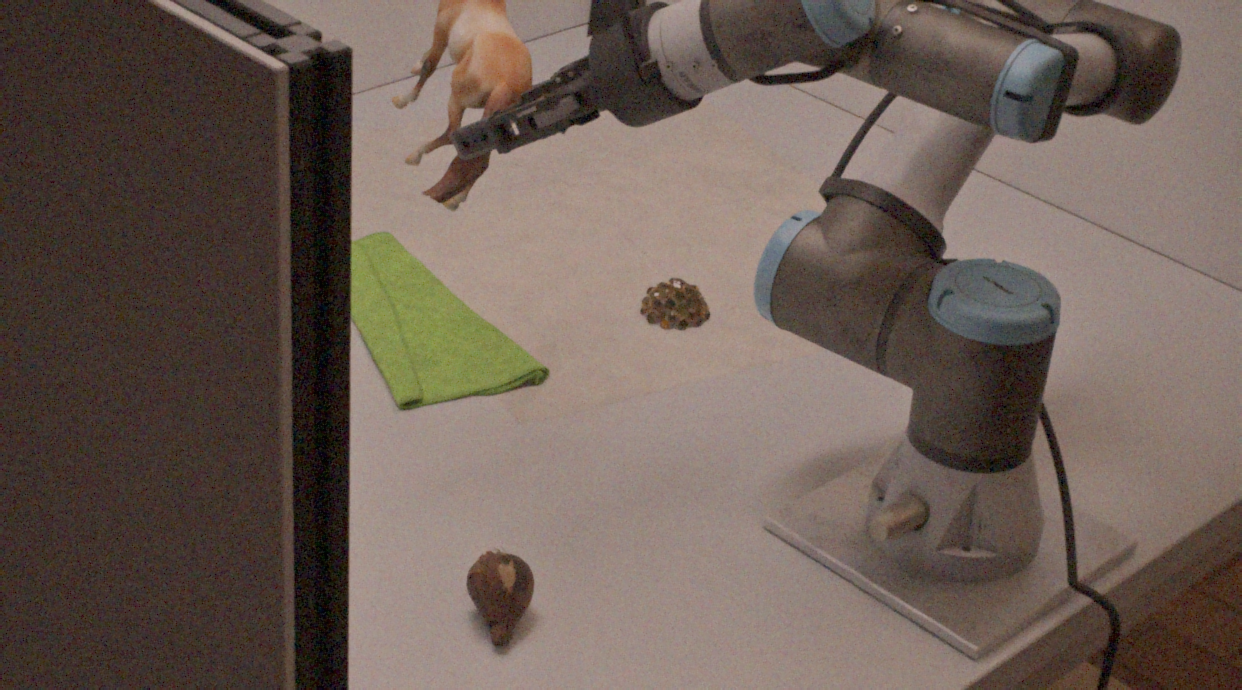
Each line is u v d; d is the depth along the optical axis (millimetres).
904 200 1494
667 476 1589
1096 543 1535
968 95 1332
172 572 941
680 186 2012
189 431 886
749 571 1494
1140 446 1672
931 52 1344
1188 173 1912
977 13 1359
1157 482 1630
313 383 832
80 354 938
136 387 908
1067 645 1496
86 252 902
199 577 923
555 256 1874
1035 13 1525
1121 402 1728
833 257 1486
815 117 2172
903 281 1457
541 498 1552
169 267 853
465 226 1910
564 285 1830
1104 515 1586
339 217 803
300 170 778
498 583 1397
